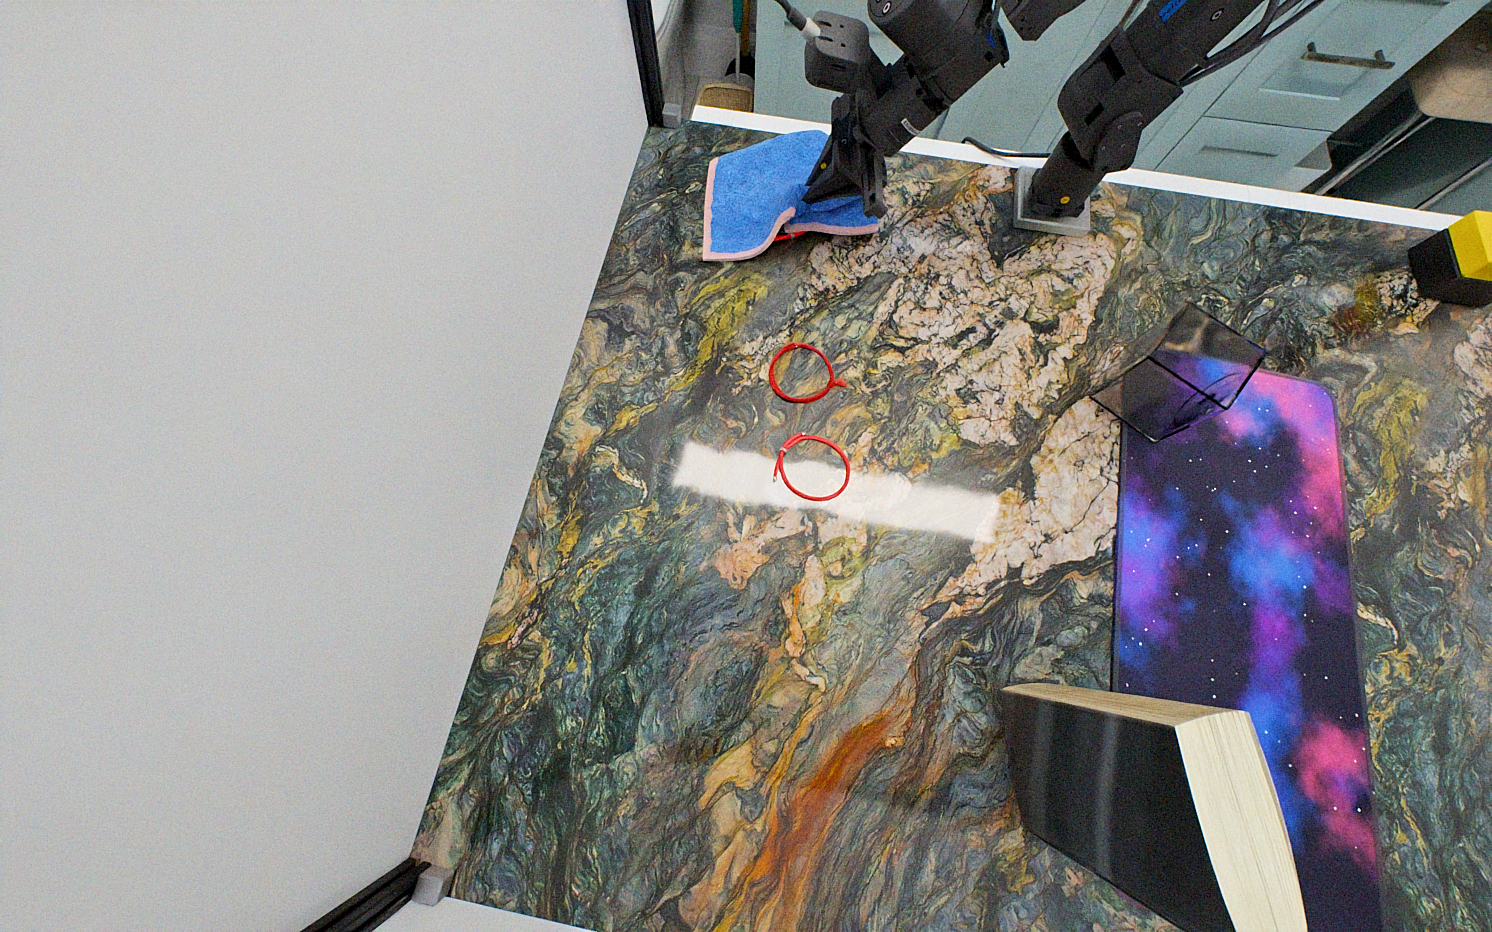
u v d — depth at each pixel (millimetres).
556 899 377
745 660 428
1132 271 546
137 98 159
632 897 378
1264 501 467
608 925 373
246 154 191
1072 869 384
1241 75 1004
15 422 145
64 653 165
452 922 351
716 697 419
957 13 341
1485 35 1074
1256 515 463
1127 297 537
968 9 341
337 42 218
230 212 189
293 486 235
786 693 420
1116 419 495
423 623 350
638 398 499
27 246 142
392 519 302
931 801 397
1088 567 452
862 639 433
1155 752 266
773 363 505
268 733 246
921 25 343
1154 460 478
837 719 414
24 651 156
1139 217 568
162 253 172
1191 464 477
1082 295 537
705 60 1607
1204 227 564
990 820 394
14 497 148
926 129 1194
